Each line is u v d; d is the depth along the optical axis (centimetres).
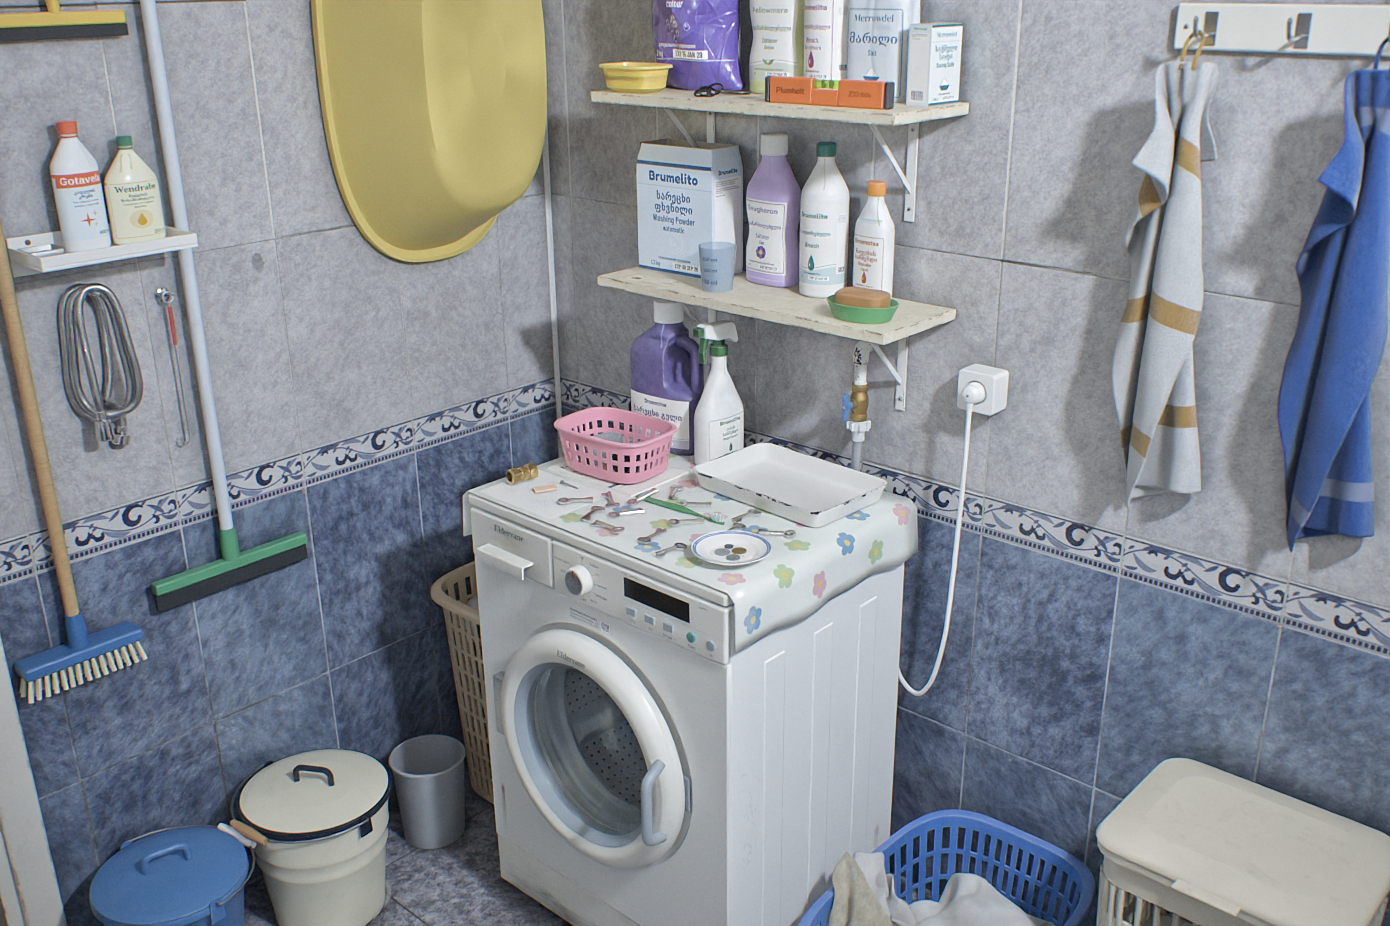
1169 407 189.6
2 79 190.8
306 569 251.3
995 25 195.6
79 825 228.3
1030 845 228.9
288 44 222.9
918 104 198.0
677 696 202.7
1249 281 180.3
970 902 210.4
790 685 206.6
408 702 278.8
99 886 220.3
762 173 224.8
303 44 225.0
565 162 268.0
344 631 261.5
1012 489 216.1
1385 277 161.2
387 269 248.8
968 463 220.6
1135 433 189.7
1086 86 188.5
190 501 229.5
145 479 222.3
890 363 220.9
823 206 215.4
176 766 240.1
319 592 254.9
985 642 228.5
